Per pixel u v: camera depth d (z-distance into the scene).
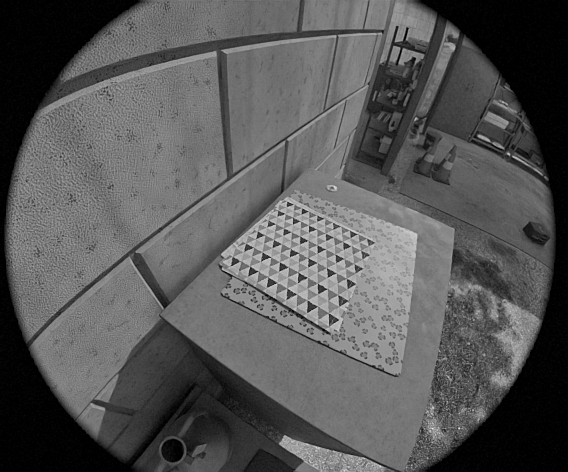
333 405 0.344
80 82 0.185
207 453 0.536
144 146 0.277
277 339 0.407
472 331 1.879
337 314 0.439
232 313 0.431
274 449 0.721
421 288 0.496
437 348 0.411
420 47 2.404
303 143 0.705
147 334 0.449
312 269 0.501
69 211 0.229
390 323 0.438
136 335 0.419
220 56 0.313
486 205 3.193
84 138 0.211
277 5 0.340
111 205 0.272
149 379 0.528
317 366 0.382
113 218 0.283
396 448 0.305
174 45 0.243
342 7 0.512
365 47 0.787
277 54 0.406
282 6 0.350
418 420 0.331
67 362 0.295
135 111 0.245
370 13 0.677
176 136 0.311
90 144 0.219
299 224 0.586
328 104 0.735
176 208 0.374
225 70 0.329
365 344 0.409
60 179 0.207
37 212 0.198
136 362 0.454
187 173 0.361
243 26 0.310
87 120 0.206
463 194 3.309
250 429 0.756
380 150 3.554
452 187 3.400
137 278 0.364
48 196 0.203
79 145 0.210
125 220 0.300
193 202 0.413
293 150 0.665
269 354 0.389
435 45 2.142
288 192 0.676
